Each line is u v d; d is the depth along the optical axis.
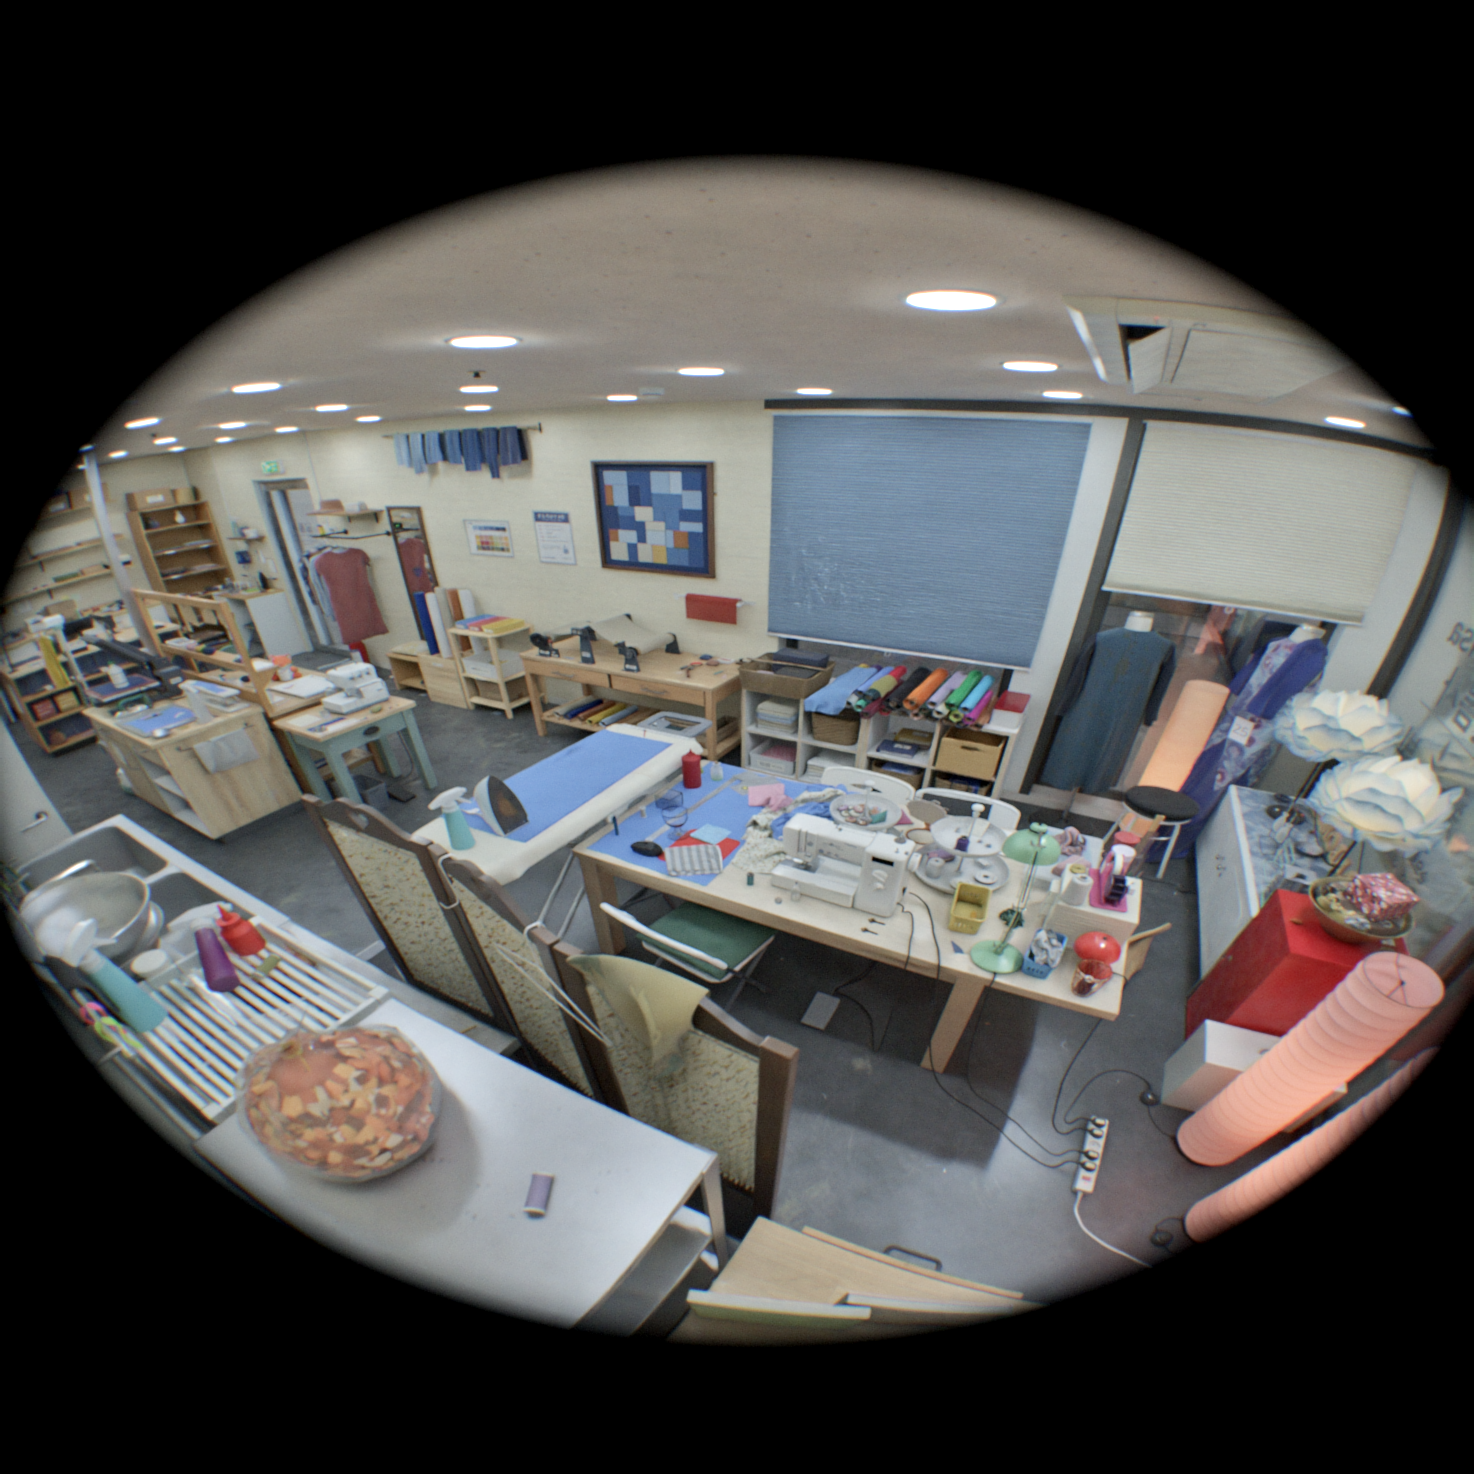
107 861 2.145
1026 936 1.965
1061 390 2.183
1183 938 2.823
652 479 3.787
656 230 0.618
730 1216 1.443
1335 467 2.335
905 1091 2.131
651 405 3.528
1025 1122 2.003
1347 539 2.467
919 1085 2.153
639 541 4.076
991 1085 2.146
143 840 2.049
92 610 5.536
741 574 3.912
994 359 1.559
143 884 1.099
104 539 3.207
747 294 0.949
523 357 1.611
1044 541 3.055
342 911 2.926
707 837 2.434
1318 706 2.458
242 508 5.799
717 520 3.776
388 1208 0.662
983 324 1.118
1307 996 1.807
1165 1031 2.337
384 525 5.034
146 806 3.715
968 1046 2.307
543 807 2.373
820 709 3.588
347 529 5.265
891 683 3.662
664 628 4.400
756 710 3.971
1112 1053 2.254
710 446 3.529
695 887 2.173
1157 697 3.057
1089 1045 2.293
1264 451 2.432
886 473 3.192
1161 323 0.845
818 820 2.098
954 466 3.032
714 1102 1.026
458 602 4.984
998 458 2.927
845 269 0.786
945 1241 1.629
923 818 2.422
